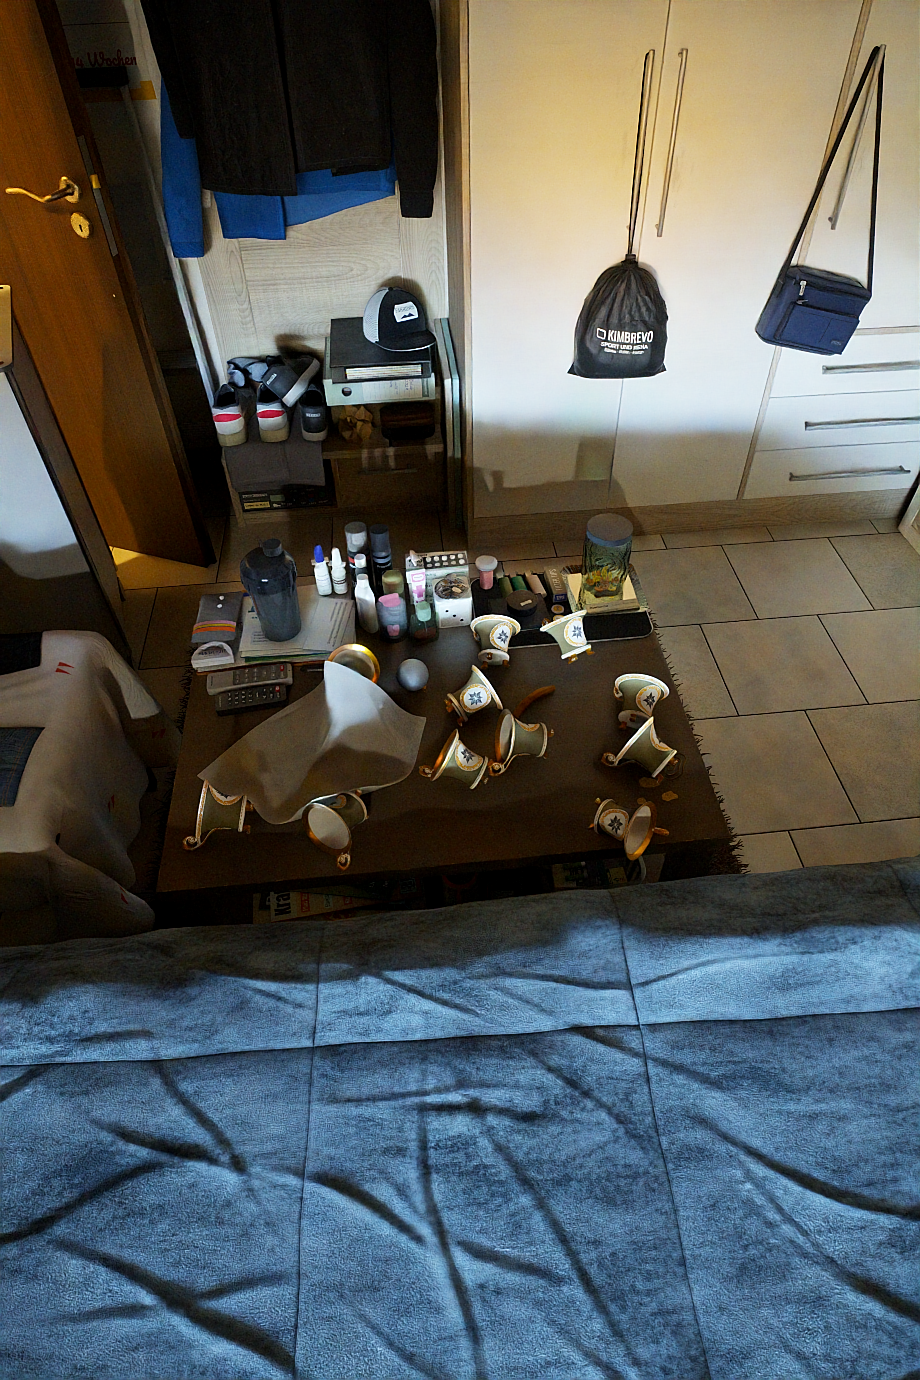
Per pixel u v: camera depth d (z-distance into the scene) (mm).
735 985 1043
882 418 2388
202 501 2773
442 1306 822
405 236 2381
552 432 2313
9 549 1834
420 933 1103
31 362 1928
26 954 1132
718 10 1653
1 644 1586
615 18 1646
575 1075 974
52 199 1743
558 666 1597
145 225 2229
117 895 1475
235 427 2419
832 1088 959
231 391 2450
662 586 2446
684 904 1124
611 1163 909
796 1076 968
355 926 1137
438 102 2152
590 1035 1007
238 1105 954
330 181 2130
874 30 1702
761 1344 797
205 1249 858
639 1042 1001
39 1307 824
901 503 2623
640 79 1727
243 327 2521
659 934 1087
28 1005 1020
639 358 2063
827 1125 932
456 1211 879
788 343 2082
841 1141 920
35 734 1429
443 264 2449
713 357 2199
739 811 1901
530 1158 913
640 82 1731
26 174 1787
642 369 2087
